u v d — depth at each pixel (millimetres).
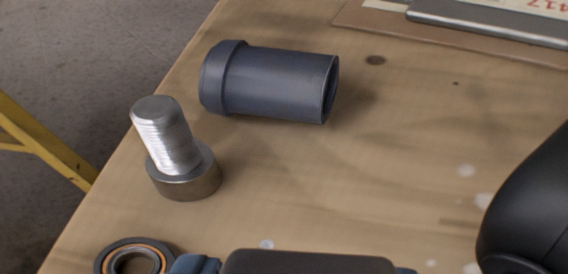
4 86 1637
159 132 287
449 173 325
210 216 321
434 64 378
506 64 372
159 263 296
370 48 391
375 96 365
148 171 318
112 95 1572
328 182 328
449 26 388
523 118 344
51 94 1597
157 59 1644
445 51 384
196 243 311
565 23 373
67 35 1751
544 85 359
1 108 1082
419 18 392
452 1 395
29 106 1576
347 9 412
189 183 314
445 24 387
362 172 331
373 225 309
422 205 314
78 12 1819
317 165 336
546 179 132
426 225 306
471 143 336
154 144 296
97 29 1754
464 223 304
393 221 309
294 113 334
